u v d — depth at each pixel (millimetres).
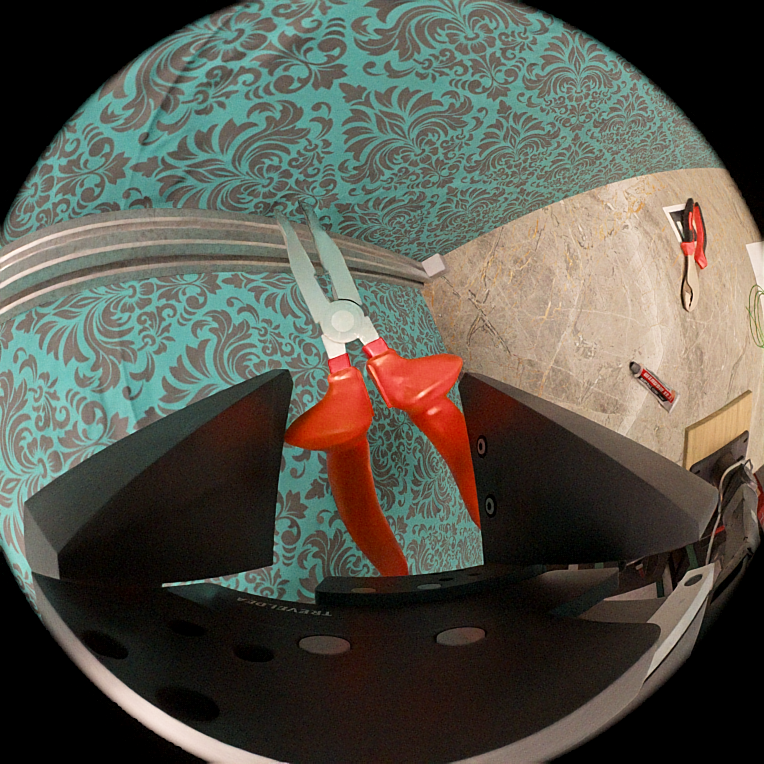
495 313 324
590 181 159
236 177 88
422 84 57
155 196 64
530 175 158
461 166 140
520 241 272
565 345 279
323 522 139
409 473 219
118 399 71
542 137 98
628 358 226
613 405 253
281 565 108
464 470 99
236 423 53
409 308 322
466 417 97
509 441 64
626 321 216
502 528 61
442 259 323
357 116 76
